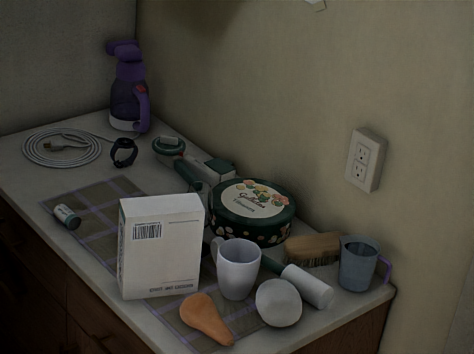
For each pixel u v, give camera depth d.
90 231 1.812
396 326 1.798
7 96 2.084
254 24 1.885
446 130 1.554
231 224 1.794
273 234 1.814
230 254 1.682
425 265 1.686
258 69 1.917
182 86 2.165
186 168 2.017
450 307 1.664
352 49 1.679
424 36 1.533
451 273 1.639
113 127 2.211
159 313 1.612
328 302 1.682
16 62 2.056
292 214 1.834
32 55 2.077
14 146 2.078
